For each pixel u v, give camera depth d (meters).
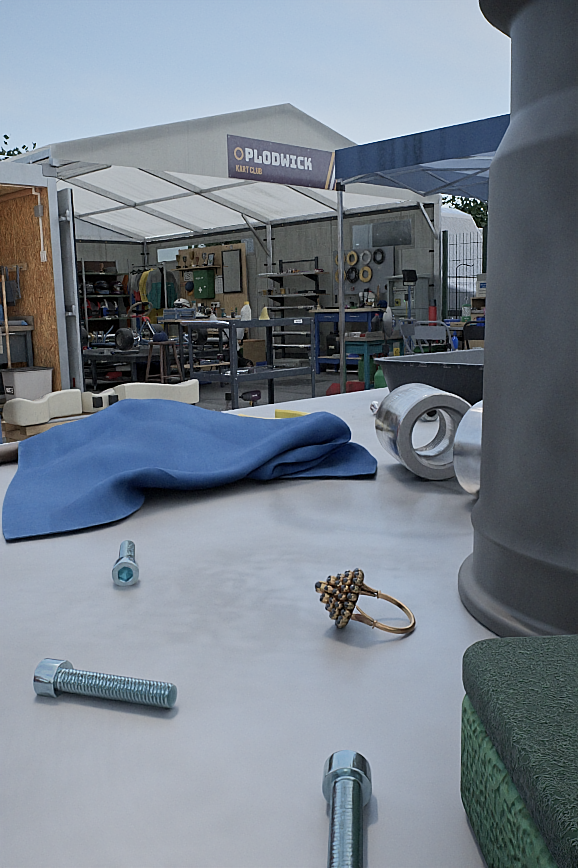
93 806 0.153
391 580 0.274
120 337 9.352
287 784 0.158
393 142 7.021
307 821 0.146
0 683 0.205
